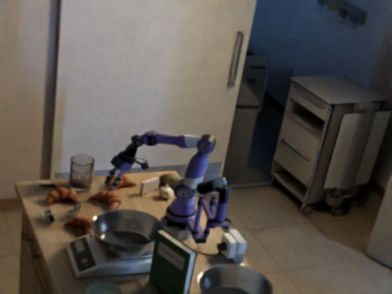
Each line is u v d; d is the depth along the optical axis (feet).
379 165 16.744
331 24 18.125
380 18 15.557
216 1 13.489
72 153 14.074
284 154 15.918
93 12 12.756
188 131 14.770
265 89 19.828
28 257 10.045
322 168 15.105
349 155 14.710
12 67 12.925
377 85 16.134
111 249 8.296
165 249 8.033
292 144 15.607
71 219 9.272
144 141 8.863
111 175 9.080
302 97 15.115
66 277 8.321
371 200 16.542
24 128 13.622
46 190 10.028
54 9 12.652
